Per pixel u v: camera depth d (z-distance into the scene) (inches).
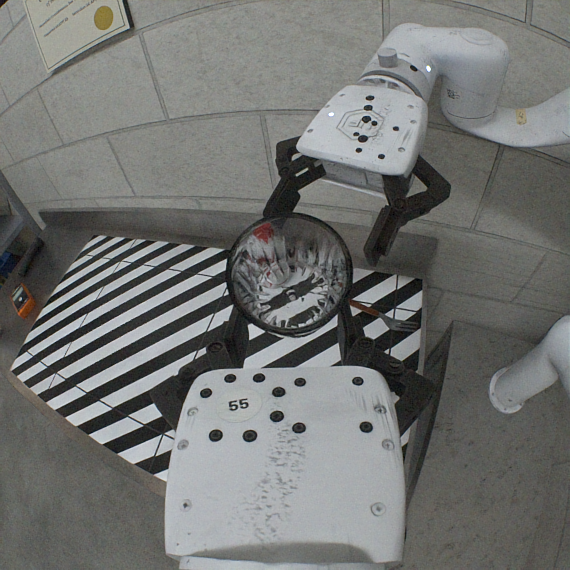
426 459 21.45
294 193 10.15
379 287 23.39
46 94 17.77
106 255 29.86
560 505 17.33
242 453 3.94
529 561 16.35
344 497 3.24
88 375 21.12
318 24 11.74
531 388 18.30
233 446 4.06
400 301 22.40
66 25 11.53
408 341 20.35
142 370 21.12
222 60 14.74
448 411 23.66
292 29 12.31
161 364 21.32
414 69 8.34
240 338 7.57
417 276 23.66
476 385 24.57
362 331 7.26
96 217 31.62
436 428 22.95
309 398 4.87
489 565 13.59
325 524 2.90
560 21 5.72
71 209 32.29
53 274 29.64
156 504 42.09
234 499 3.27
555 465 21.94
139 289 26.12
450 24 9.38
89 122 20.48
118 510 40.76
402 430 4.91
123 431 18.17
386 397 4.84
